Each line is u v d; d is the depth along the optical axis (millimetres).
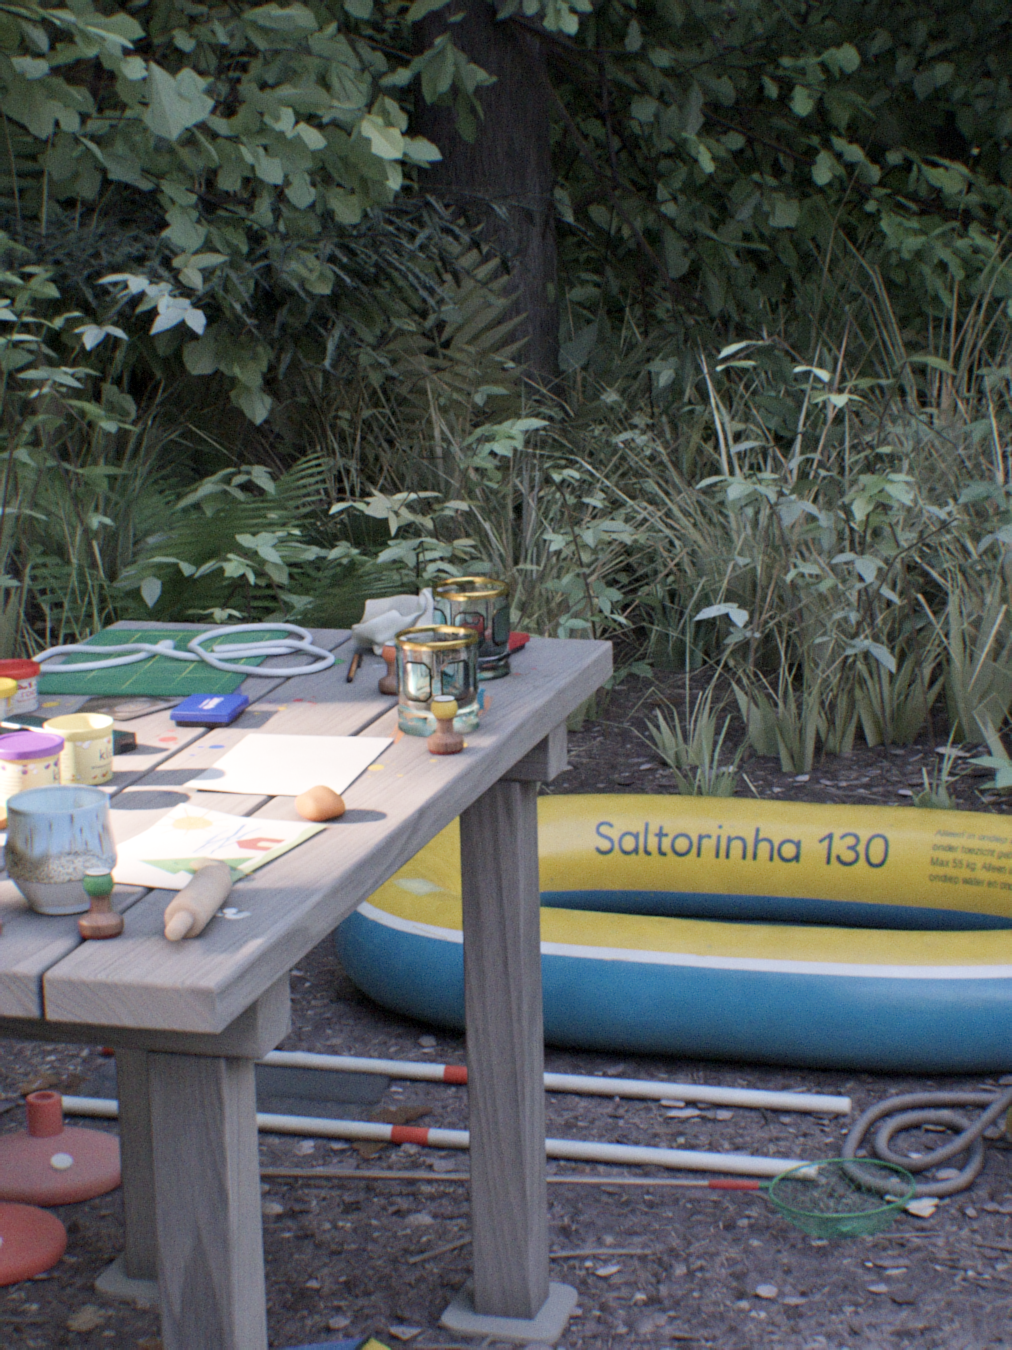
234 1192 2635
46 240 6189
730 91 7154
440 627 3199
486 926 3448
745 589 6484
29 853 2581
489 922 3446
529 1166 3503
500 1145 3504
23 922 2597
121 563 6199
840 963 4211
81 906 2610
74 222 6391
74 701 3325
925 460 6802
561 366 7671
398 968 4427
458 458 7353
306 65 6424
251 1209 2675
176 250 5944
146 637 3599
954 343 8274
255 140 5457
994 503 6990
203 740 3156
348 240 6355
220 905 2596
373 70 8295
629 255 9068
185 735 3178
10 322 6282
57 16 5069
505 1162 3508
